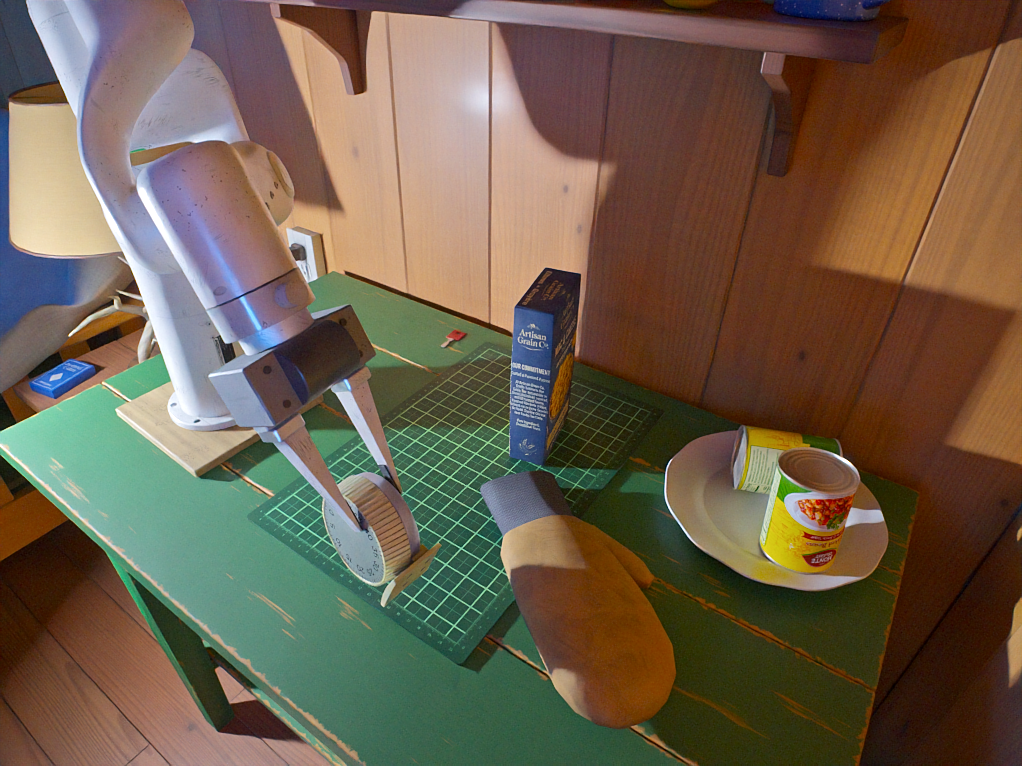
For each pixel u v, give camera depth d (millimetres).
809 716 526
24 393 1167
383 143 1001
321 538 671
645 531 691
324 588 624
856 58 461
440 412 849
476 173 926
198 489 730
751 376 827
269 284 450
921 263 650
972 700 612
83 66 599
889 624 599
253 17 1032
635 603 566
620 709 502
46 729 1225
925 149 601
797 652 577
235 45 1089
